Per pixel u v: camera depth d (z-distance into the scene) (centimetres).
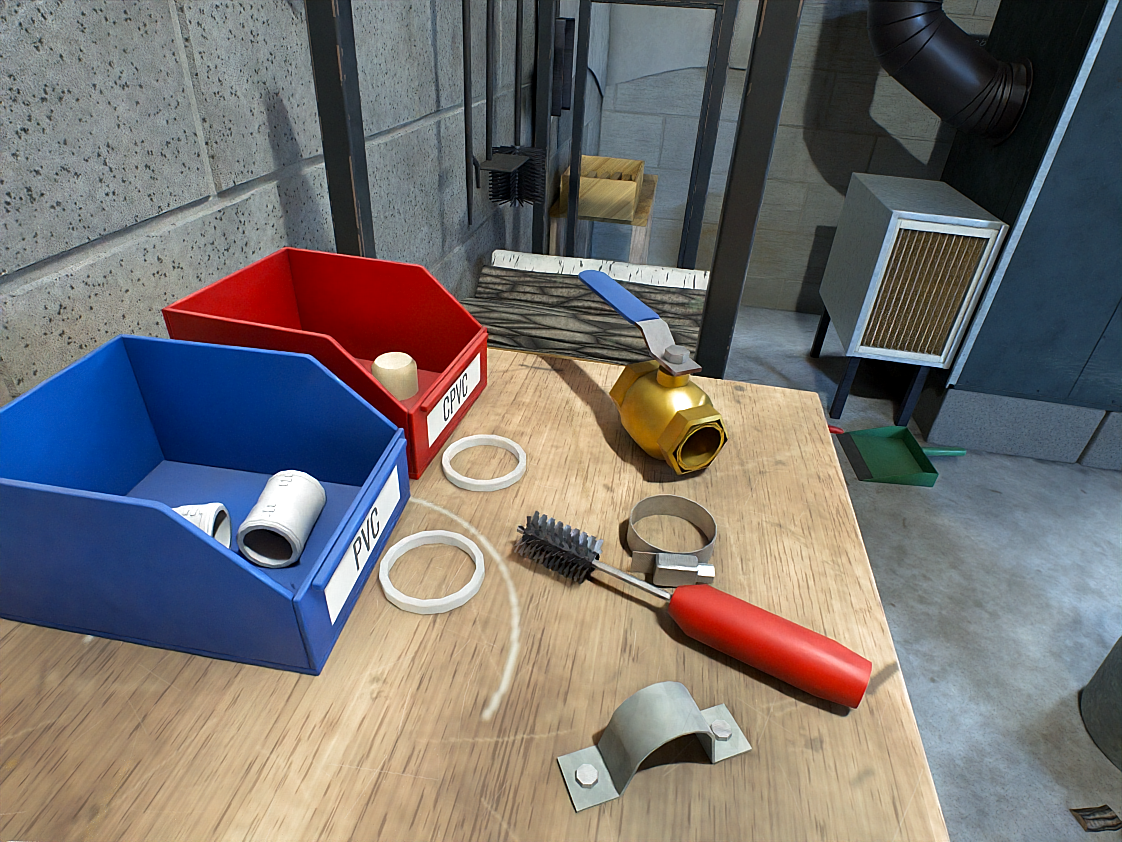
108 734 20.7
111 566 21.2
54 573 22.0
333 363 30.1
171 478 31.3
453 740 21.3
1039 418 186.0
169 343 28.4
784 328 266.5
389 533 29.0
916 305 180.8
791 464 35.4
